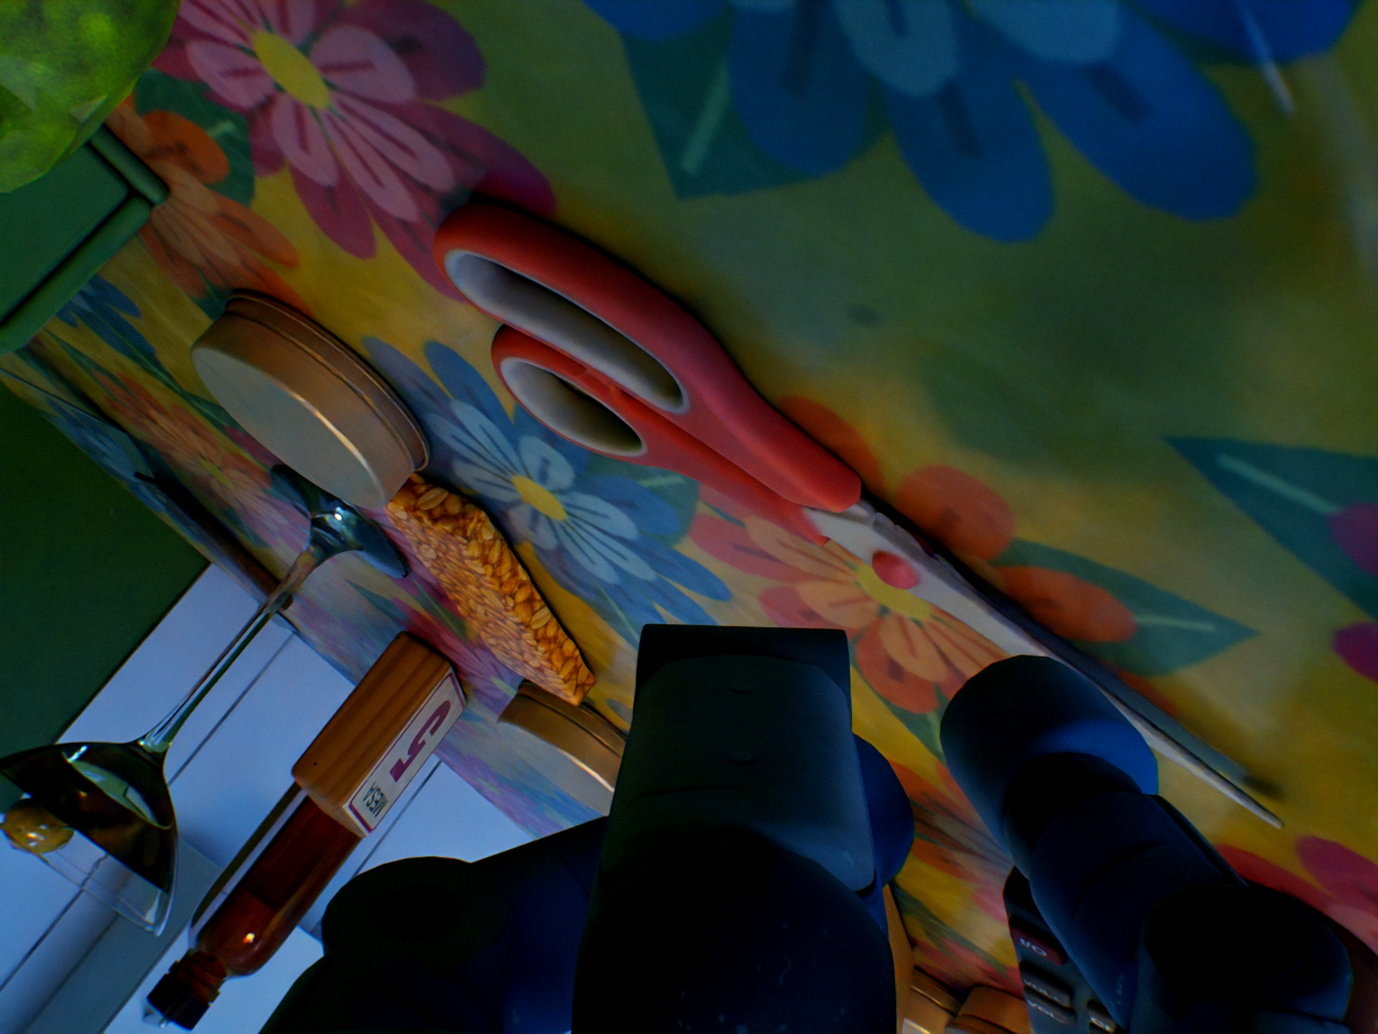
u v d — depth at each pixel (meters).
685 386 0.298
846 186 0.235
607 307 0.293
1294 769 0.301
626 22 0.234
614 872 0.108
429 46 0.275
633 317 0.292
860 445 0.300
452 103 0.287
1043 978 0.445
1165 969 0.159
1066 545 0.283
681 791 0.113
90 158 0.405
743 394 0.303
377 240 0.361
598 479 0.402
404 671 0.707
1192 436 0.233
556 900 0.170
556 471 0.417
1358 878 0.323
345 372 0.436
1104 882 0.177
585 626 0.527
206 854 1.328
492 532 0.485
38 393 0.793
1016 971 0.555
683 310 0.295
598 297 0.293
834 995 0.093
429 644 0.714
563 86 0.259
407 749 0.718
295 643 1.365
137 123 0.394
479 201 0.313
